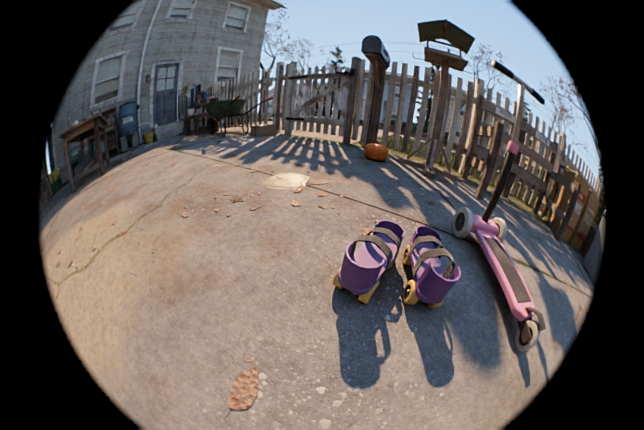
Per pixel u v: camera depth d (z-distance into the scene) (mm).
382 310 321
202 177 851
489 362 154
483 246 423
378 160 1402
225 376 170
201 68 3505
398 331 275
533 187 1034
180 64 2796
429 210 734
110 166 1245
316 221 585
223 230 495
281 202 674
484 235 462
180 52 2533
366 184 918
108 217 418
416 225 614
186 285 307
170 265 339
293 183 835
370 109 1802
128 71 1443
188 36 2343
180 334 207
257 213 594
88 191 592
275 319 289
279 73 2084
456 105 1284
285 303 323
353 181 936
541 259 404
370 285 297
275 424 114
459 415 79
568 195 469
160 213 516
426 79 1319
